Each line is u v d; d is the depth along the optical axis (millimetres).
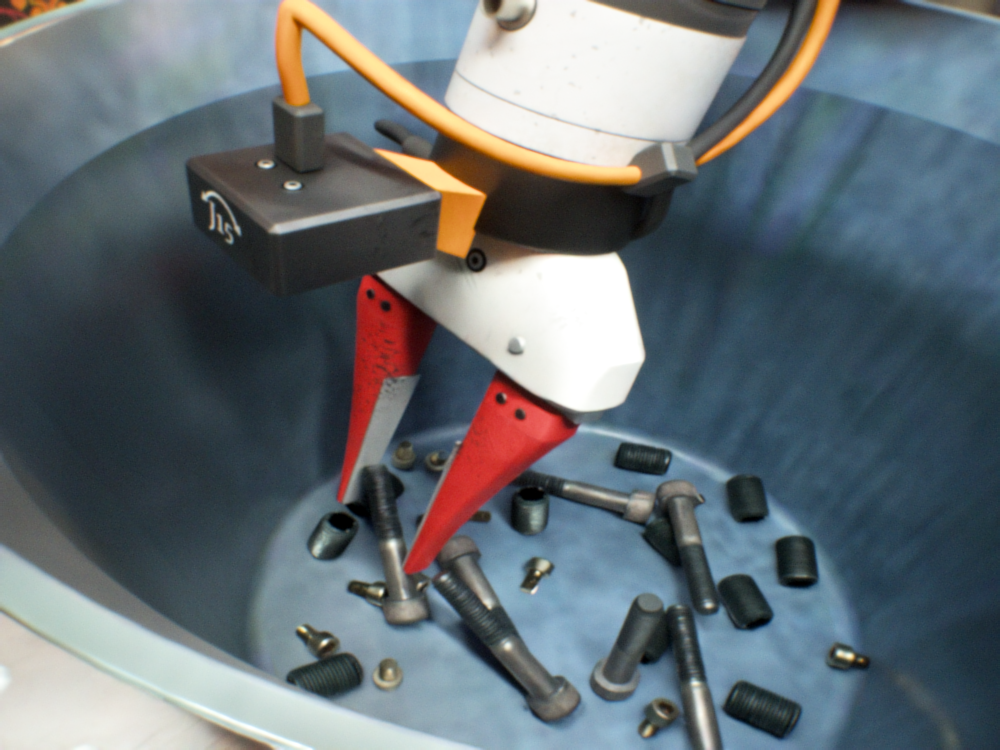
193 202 220
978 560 301
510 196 233
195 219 224
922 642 311
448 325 275
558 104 216
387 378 320
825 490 382
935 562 323
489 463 285
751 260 364
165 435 287
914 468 340
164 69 261
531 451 275
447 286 272
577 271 245
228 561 332
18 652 333
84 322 243
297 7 185
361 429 336
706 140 232
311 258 203
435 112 190
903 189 319
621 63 209
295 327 344
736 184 349
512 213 235
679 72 214
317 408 374
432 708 321
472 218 238
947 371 324
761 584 374
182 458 298
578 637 348
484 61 221
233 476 336
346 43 186
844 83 314
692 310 387
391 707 321
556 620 354
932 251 320
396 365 317
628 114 217
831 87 317
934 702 276
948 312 321
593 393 251
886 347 344
